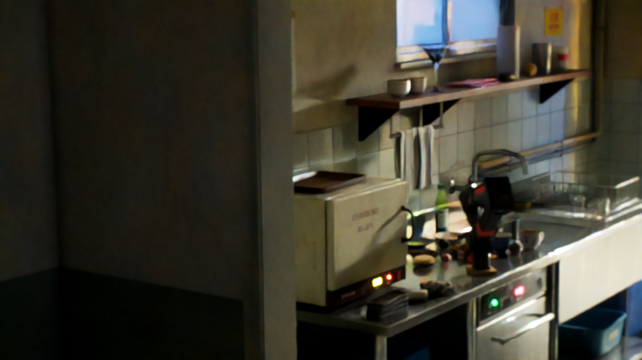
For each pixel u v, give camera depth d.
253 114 2.859
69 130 3.257
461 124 5.150
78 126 3.234
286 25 2.911
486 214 4.097
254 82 2.843
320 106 4.307
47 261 3.324
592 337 5.401
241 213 2.941
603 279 4.993
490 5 5.395
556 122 5.926
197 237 3.038
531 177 5.710
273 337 2.979
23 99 3.205
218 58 2.913
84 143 3.230
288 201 2.980
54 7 3.223
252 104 2.856
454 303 3.940
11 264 3.221
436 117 4.828
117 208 3.192
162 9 2.996
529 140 5.699
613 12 6.217
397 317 3.713
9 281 3.219
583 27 6.098
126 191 3.163
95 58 3.159
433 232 4.941
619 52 6.229
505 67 5.143
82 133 3.229
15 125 3.191
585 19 6.109
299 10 4.156
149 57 3.046
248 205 2.924
